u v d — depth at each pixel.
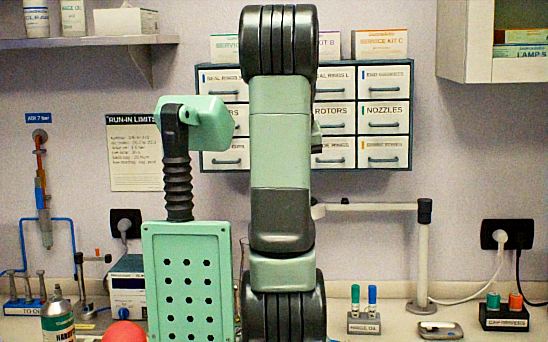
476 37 1.170
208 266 0.726
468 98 1.508
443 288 1.599
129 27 1.358
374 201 1.585
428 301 1.576
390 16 1.484
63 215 1.672
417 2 1.472
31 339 1.448
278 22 0.699
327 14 1.497
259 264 0.765
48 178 1.653
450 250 1.594
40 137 1.618
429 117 1.527
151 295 0.742
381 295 1.619
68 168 1.642
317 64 0.726
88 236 1.678
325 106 1.392
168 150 0.706
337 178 1.581
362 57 1.386
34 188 1.663
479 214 1.567
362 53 1.384
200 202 1.628
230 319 0.733
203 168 1.450
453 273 1.606
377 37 1.376
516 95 1.496
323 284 0.804
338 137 1.405
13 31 1.577
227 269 0.720
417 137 1.540
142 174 1.622
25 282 1.575
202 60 1.548
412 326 1.459
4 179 1.666
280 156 0.738
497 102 1.504
